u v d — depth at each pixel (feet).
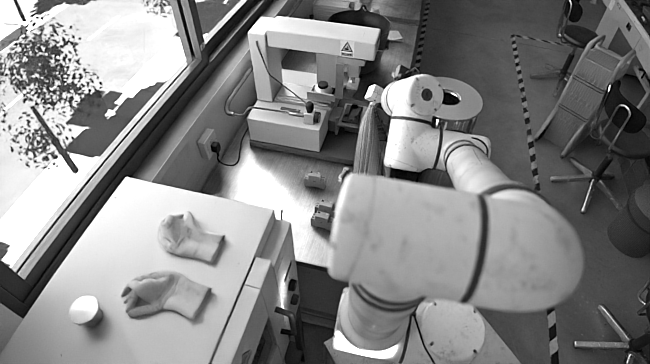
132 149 3.883
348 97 6.171
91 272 2.629
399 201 1.242
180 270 2.660
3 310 2.382
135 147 3.925
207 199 3.076
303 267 4.760
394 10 8.283
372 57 4.414
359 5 8.415
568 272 1.151
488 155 2.909
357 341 2.656
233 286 2.591
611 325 6.032
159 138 4.277
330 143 5.324
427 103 2.941
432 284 1.223
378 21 6.622
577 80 7.921
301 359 5.773
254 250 2.777
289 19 4.645
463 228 1.187
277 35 4.497
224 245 2.800
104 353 2.266
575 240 1.205
